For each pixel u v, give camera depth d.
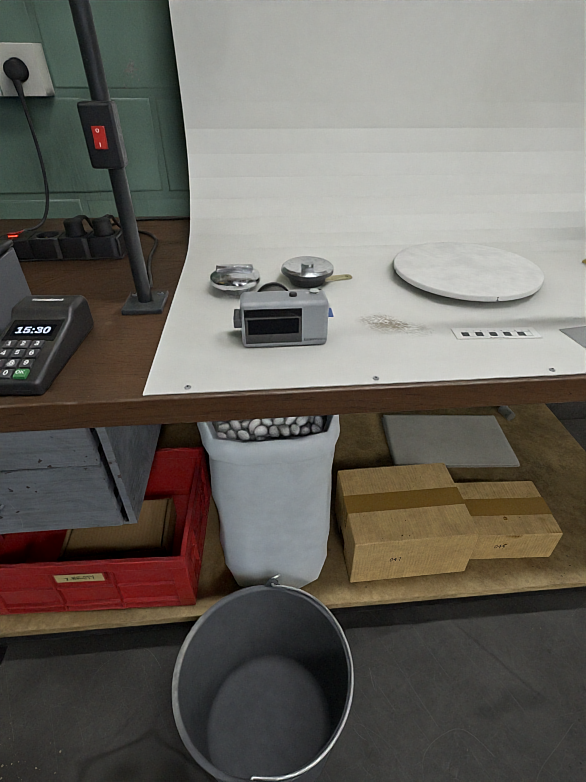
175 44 0.838
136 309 0.666
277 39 0.847
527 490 1.057
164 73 0.925
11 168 1.001
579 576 0.978
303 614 0.856
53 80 0.915
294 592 0.834
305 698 0.919
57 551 1.003
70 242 0.826
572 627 1.046
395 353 0.583
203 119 0.911
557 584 0.964
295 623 0.887
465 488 1.061
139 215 1.087
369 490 0.990
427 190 0.979
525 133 0.978
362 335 0.621
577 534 1.065
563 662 0.985
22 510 0.642
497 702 0.923
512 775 0.829
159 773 0.827
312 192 0.959
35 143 0.919
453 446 1.278
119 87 0.932
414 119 0.946
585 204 0.999
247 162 0.945
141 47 0.896
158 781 0.817
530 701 0.925
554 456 1.275
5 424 0.507
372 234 0.931
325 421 0.790
